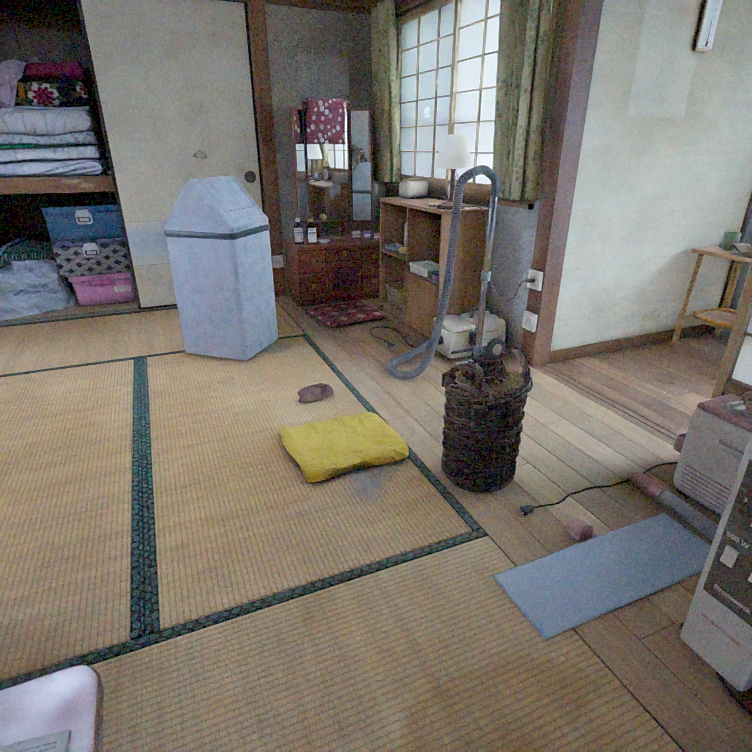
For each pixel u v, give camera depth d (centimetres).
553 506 152.4
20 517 147.6
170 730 93.8
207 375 239.3
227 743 91.8
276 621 115.4
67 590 123.3
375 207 370.1
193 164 314.4
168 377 237.2
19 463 172.7
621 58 204.9
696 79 223.6
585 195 223.8
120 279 343.0
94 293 340.4
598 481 163.9
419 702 98.6
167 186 313.4
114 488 160.2
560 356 254.3
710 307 288.2
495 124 226.9
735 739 92.5
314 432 188.7
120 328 300.9
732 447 138.7
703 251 250.1
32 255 335.8
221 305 243.3
